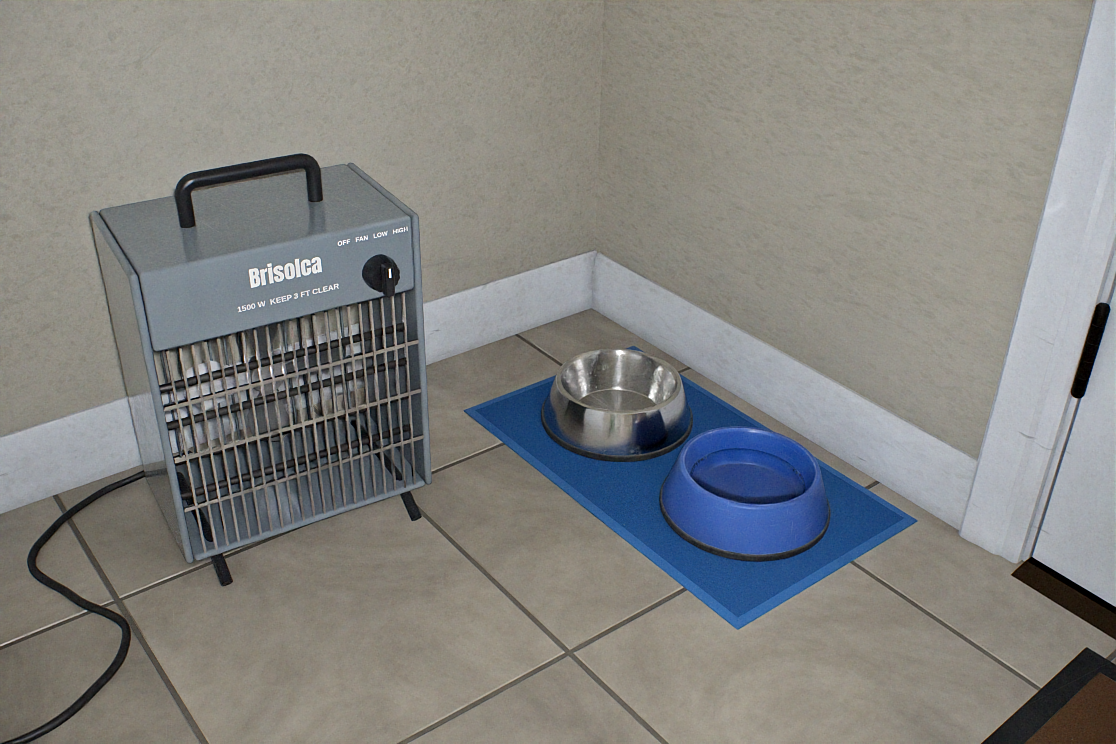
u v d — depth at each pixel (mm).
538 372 1412
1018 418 1047
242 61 1114
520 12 1295
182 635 1002
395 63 1223
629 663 985
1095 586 1052
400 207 1024
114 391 1181
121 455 1205
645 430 1236
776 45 1167
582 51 1377
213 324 947
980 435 1109
